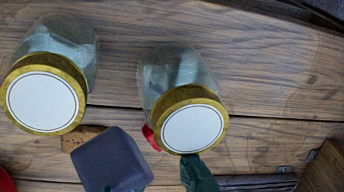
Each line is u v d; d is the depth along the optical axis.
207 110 0.214
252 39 0.303
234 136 0.382
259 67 0.326
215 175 0.423
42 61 0.171
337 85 0.370
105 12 0.257
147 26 0.273
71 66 0.186
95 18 0.258
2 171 0.315
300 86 0.356
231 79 0.328
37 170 0.350
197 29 0.284
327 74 0.354
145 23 0.271
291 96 0.363
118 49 0.280
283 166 0.447
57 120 0.193
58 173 0.360
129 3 0.256
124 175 0.098
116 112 0.322
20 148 0.325
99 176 0.099
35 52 0.182
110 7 0.255
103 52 0.279
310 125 0.404
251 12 0.286
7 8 0.233
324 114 0.399
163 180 0.405
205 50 0.300
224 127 0.228
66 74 0.175
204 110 0.213
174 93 0.216
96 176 0.099
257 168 0.435
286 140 0.411
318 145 0.439
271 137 0.400
